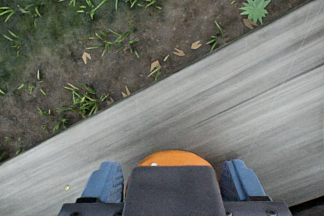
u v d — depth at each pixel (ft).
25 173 0.839
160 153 0.671
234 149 0.713
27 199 0.858
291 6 2.811
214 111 0.701
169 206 0.329
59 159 0.808
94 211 0.442
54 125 3.560
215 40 3.005
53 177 0.825
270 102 0.673
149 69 3.194
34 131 3.630
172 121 0.725
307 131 0.672
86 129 0.773
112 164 0.619
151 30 3.099
